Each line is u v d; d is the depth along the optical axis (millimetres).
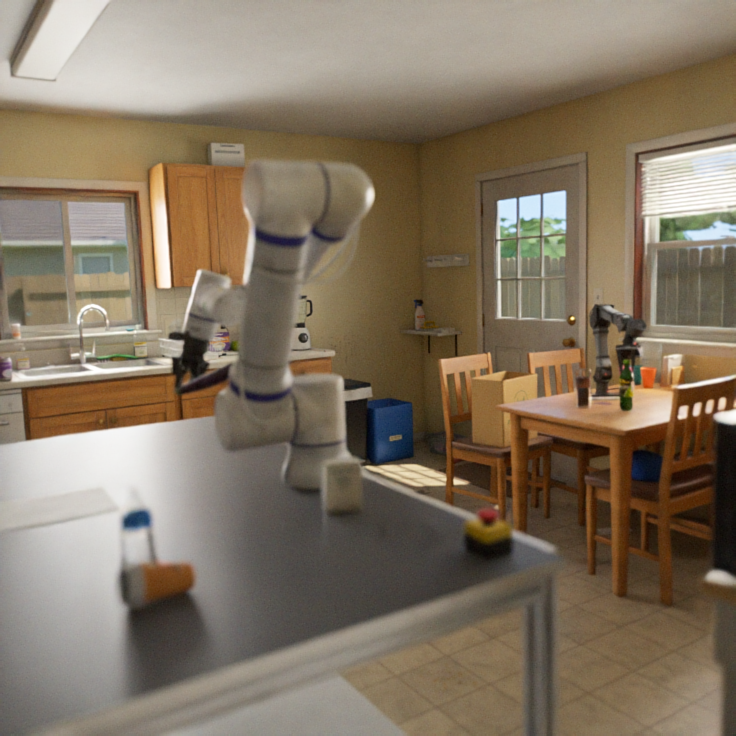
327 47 3309
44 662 1078
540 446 3969
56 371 4367
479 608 1321
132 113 4460
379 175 5655
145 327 4812
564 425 3258
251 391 1775
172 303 4865
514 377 4140
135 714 974
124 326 4771
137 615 1221
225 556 1469
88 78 3673
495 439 3882
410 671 2574
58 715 944
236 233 4726
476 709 2337
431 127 5200
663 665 2557
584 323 4560
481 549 1421
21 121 4288
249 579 1352
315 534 1577
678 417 2902
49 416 3957
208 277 2126
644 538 3535
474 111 4730
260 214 1543
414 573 1353
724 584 1251
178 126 4786
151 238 4754
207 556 1472
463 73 3819
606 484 3195
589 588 3192
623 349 3285
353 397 5234
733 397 3105
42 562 1470
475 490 4683
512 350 5160
